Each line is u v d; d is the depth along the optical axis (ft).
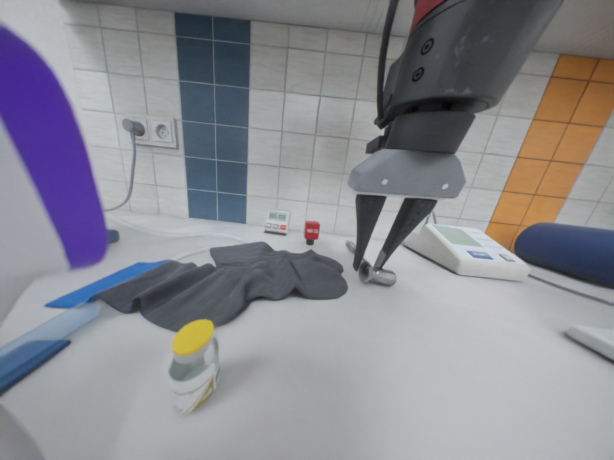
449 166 0.468
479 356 0.412
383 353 0.392
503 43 0.283
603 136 1.282
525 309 0.644
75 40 1.224
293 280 0.574
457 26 0.297
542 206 1.433
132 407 0.255
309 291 0.595
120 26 1.194
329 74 1.232
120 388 0.276
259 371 0.324
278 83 1.256
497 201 1.433
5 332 0.345
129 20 1.184
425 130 0.397
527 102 1.240
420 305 0.595
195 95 1.293
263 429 0.247
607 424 0.300
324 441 0.242
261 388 0.297
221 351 0.355
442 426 0.272
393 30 1.130
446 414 0.289
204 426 0.243
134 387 0.279
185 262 0.719
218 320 0.415
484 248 0.978
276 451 0.227
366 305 0.562
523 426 0.284
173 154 1.414
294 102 1.285
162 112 1.331
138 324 0.397
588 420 0.303
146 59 1.242
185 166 1.440
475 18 0.282
